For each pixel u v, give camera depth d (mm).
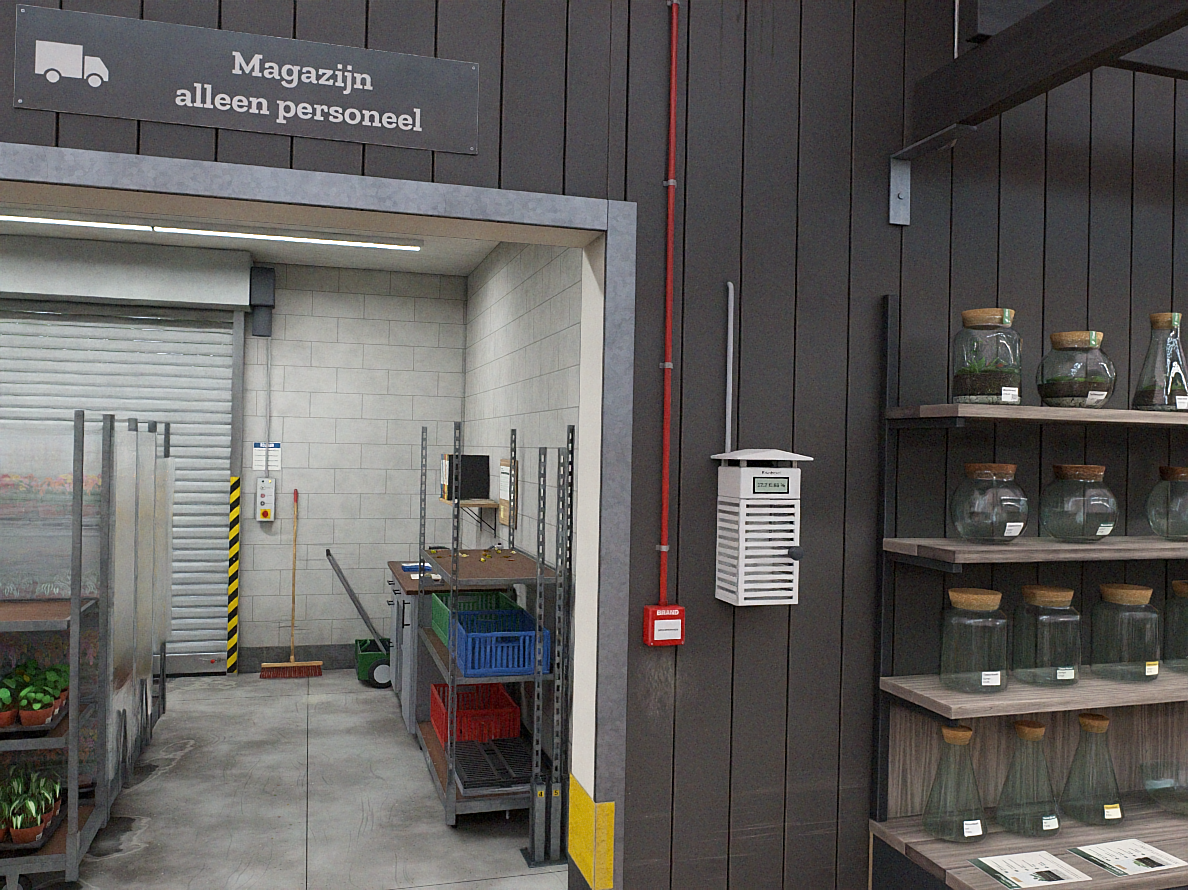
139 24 1888
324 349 7575
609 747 2177
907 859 2221
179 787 4943
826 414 2338
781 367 2302
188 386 7230
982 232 2465
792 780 2318
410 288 7764
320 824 4510
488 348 6891
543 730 5083
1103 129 2575
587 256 2322
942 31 2427
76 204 2017
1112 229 2586
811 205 2323
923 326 2416
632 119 2190
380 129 2024
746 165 2272
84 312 7024
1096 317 2572
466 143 2077
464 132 2075
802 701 2325
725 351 2260
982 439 2469
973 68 2078
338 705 6569
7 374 6878
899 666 2402
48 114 1847
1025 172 2503
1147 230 2620
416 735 5529
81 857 3713
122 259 6761
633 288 2187
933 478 2427
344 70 2002
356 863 4099
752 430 2281
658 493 2214
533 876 4013
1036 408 2136
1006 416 2113
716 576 2250
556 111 2139
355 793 4922
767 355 2291
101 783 4142
